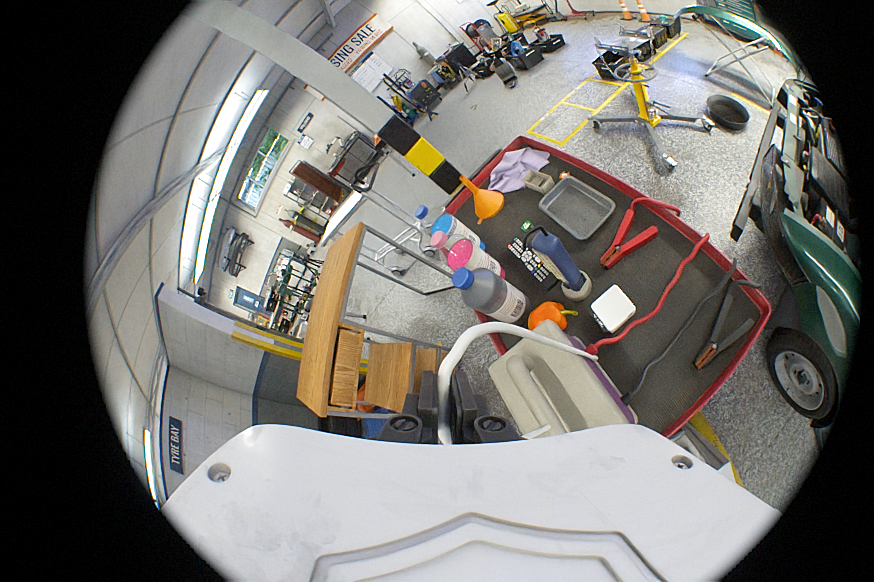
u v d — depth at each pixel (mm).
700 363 287
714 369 273
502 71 2833
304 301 4461
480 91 3493
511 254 689
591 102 1837
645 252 452
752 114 662
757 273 652
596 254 529
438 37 4255
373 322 2632
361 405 2101
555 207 648
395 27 3665
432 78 5039
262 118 3612
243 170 4094
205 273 4774
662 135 1271
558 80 2302
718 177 922
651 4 1427
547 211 631
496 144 2478
